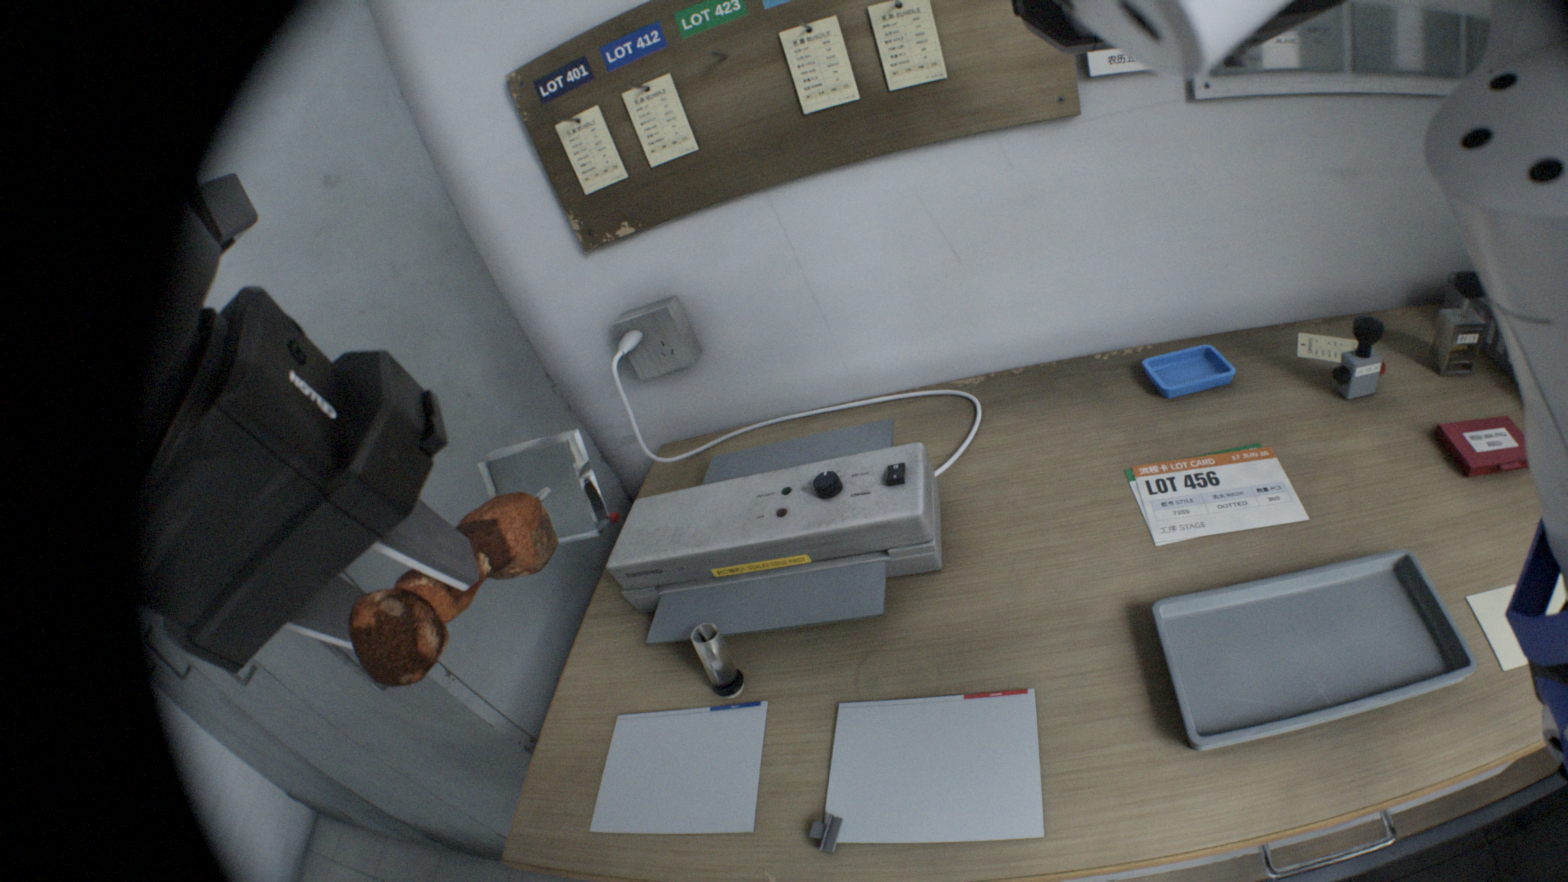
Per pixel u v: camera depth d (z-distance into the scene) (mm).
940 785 418
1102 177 639
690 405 844
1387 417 571
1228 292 732
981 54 537
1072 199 658
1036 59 539
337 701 578
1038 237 690
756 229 677
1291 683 403
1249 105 570
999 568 556
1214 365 695
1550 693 126
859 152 606
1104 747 412
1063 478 621
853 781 434
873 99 567
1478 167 73
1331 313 745
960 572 563
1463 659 358
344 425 119
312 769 871
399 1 418
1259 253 693
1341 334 694
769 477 605
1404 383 602
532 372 731
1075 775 402
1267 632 438
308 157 367
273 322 97
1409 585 426
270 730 746
